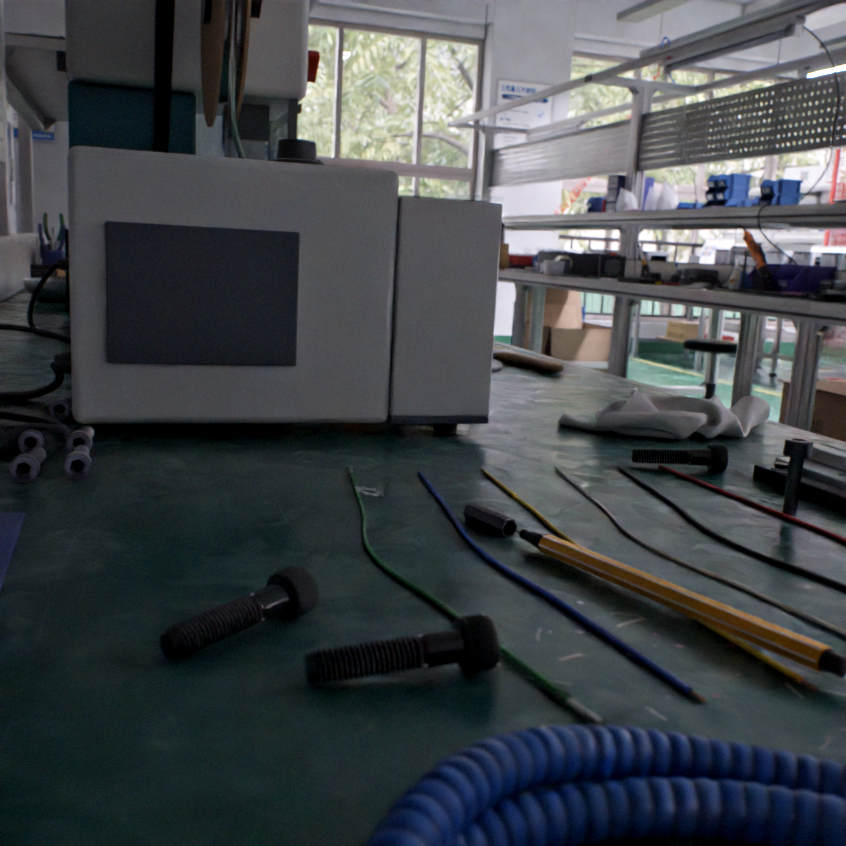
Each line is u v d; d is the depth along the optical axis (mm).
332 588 341
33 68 2224
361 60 9619
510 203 8723
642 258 4780
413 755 232
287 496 460
